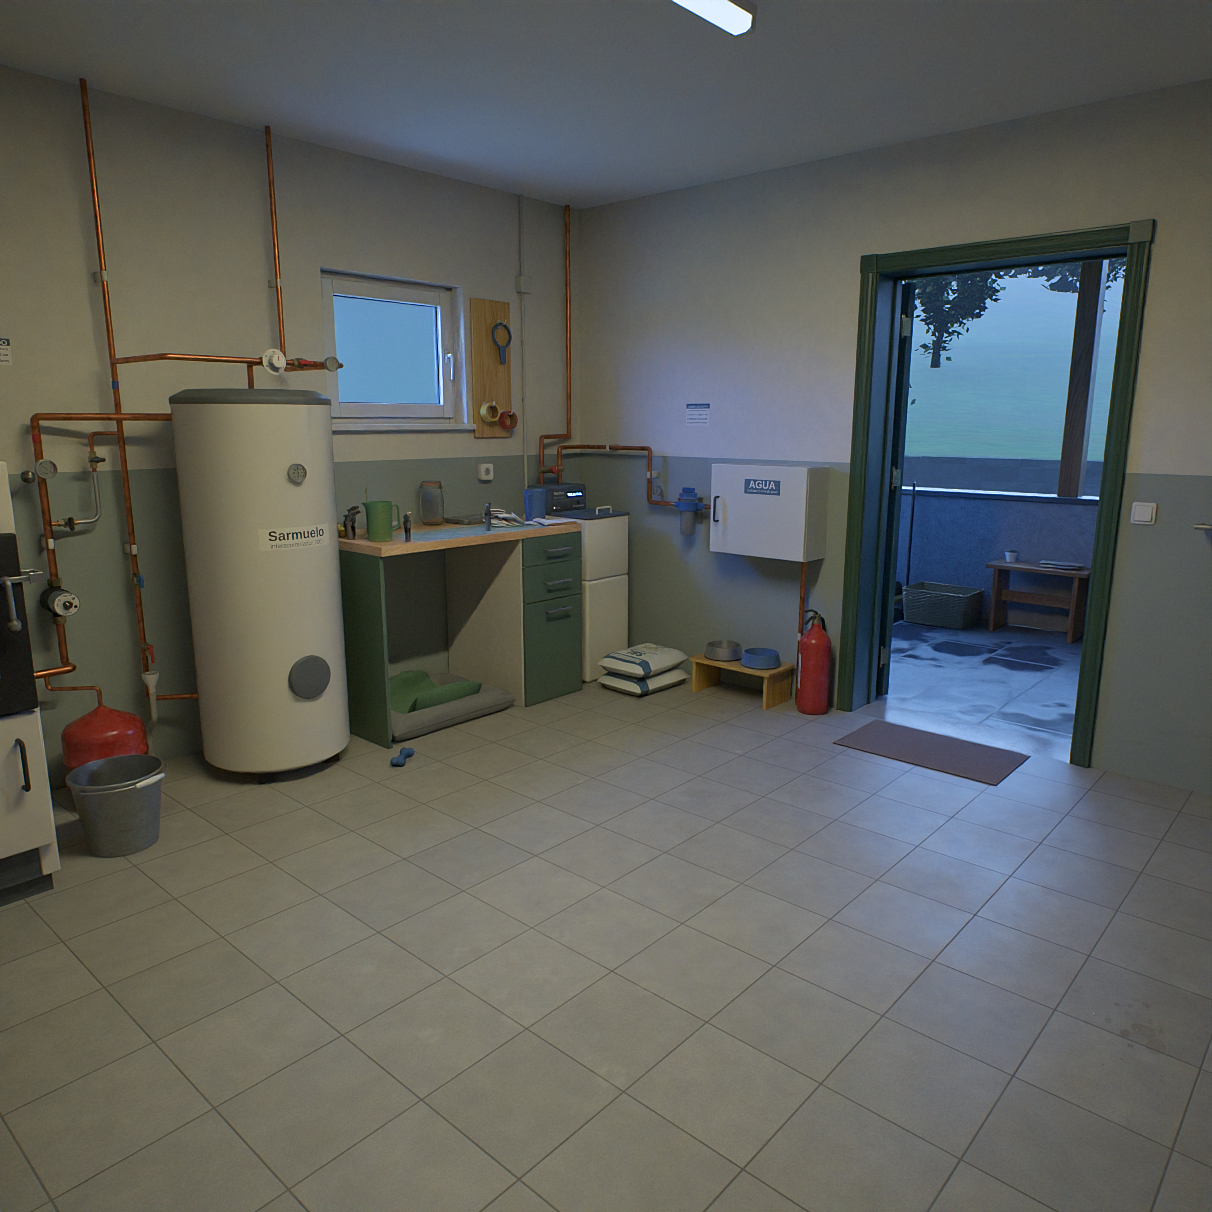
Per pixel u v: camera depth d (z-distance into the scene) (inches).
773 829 122.59
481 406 184.77
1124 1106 73.24
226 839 119.28
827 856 115.05
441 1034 81.60
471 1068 77.34
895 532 174.62
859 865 112.74
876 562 170.90
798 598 176.11
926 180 148.01
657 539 197.63
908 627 242.17
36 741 101.29
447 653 187.96
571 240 198.10
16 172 120.82
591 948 94.92
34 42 110.68
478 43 110.65
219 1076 76.32
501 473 192.24
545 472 195.17
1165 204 126.78
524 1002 86.10
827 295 162.58
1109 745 142.38
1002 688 187.30
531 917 100.79
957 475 475.73
